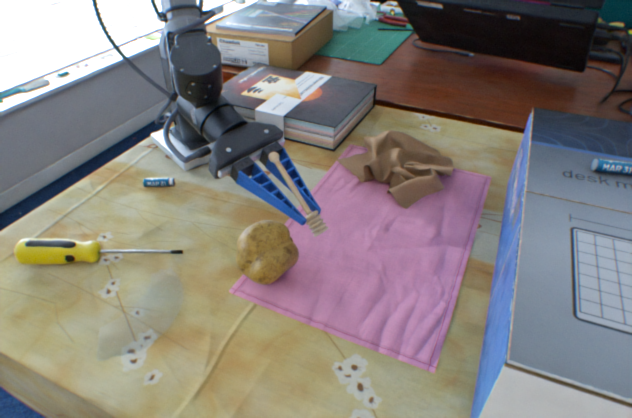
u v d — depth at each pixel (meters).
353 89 0.928
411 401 0.443
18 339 0.499
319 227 0.518
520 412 0.353
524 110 0.939
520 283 0.384
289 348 0.493
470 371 0.469
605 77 1.081
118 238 0.639
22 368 0.488
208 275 0.581
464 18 0.985
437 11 1.000
